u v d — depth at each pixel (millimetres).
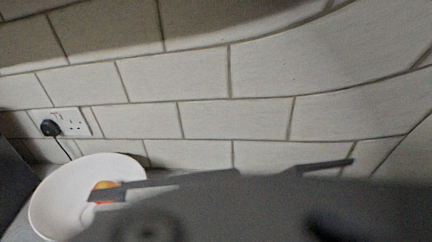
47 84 674
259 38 440
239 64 477
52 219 751
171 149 709
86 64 590
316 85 465
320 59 439
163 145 707
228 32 445
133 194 136
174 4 442
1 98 778
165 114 625
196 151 685
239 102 536
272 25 424
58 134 781
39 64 631
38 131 846
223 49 467
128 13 474
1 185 801
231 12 427
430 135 498
